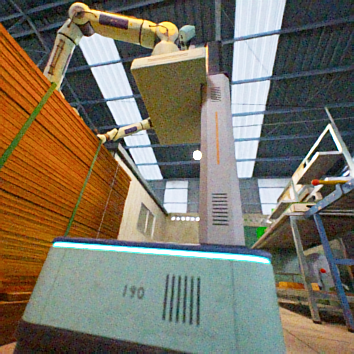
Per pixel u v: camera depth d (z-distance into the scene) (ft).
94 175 2.989
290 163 22.907
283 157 22.128
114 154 12.410
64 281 1.266
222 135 2.067
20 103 1.873
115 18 2.717
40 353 1.101
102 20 2.707
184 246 1.221
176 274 1.150
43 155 2.107
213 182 1.788
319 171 7.503
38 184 2.019
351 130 18.666
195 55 2.353
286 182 24.055
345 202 4.601
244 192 24.542
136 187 15.629
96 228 2.953
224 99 2.368
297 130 19.363
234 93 17.399
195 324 1.005
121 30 2.771
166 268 1.179
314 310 4.530
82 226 2.665
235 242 1.474
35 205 2.006
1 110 1.714
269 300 1.036
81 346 1.046
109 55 16.245
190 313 1.034
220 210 1.632
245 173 25.230
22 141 1.879
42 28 14.995
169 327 1.021
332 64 14.612
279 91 16.748
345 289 5.008
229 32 14.024
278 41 13.983
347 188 3.803
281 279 18.588
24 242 1.861
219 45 3.218
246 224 21.998
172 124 3.361
